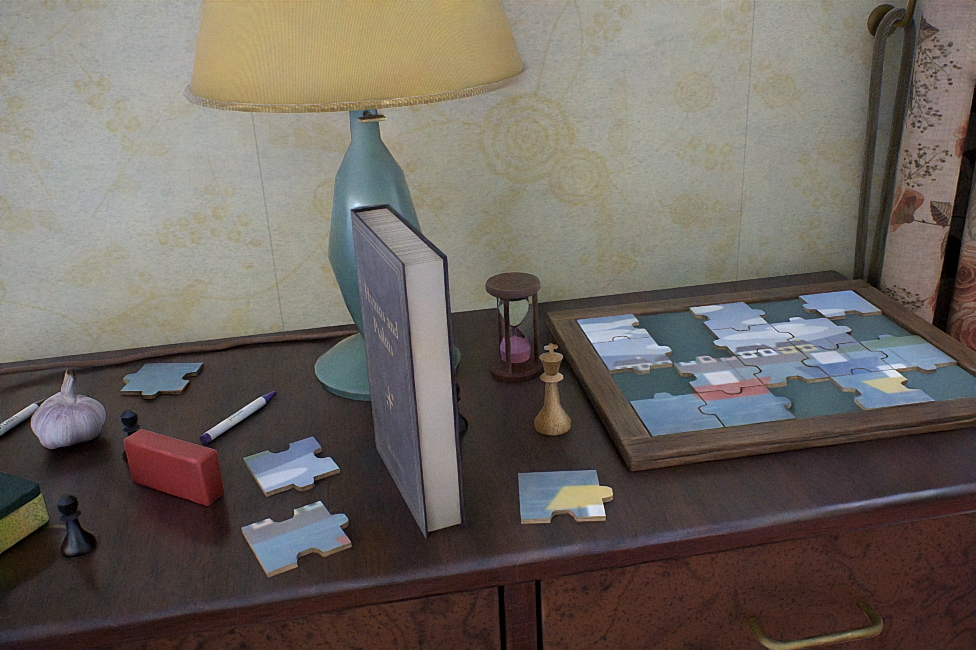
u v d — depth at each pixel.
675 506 0.653
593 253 1.045
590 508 0.649
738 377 0.802
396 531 0.642
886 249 0.990
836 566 0.686
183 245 0.960
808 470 0.687
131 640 0.580
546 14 0.934
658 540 0.625
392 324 0.605
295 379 0.870
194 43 0.887
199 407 0.827
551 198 1.011
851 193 1.073
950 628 0.733
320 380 0.847
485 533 0.634
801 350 0.846
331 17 0.642
